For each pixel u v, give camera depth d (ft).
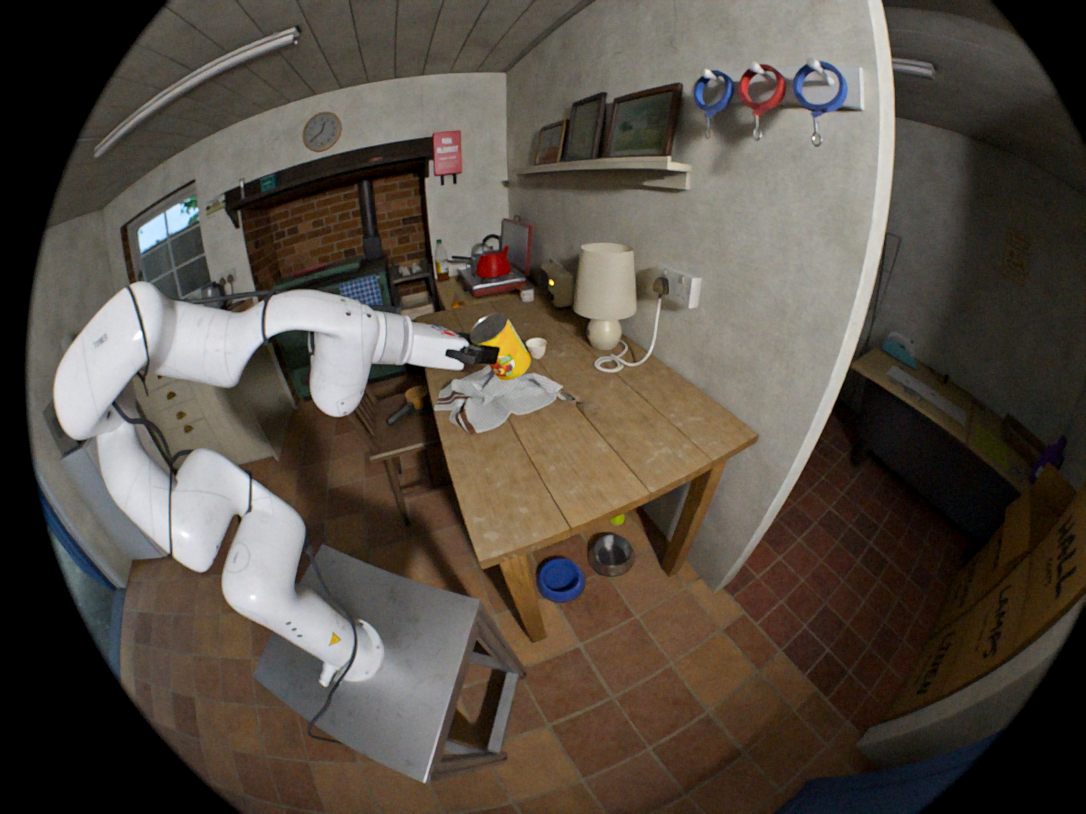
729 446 2.532
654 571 4.018
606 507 2.087
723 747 1.891
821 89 1.273
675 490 4.034
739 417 2.874
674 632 3.255
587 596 3.738
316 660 1.107
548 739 2.155
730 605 3.471
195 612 1.973
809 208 1.784
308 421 6.362
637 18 2.271
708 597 3.614
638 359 3.694
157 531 0.434
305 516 4.273
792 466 2.412
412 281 8.710
